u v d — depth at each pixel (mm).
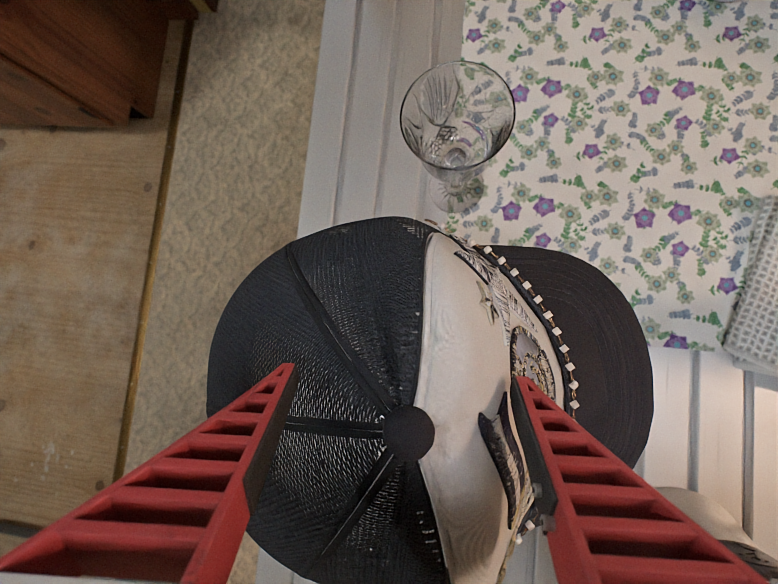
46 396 1393
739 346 429
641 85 488
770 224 444
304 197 530
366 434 129
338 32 550
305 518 149
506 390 148
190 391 1326
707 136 472
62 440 1367
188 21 1475
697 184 467
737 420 437
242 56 1435
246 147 1394
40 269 1450
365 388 129
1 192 1508
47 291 1437
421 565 122
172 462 103
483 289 147
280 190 1360
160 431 1325
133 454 1329
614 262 470
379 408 126
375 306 142
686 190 468
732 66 476
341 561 147
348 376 134
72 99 1186
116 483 97
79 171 1473
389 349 130
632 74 491
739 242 455
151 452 1321
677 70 484
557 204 486
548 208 487
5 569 81
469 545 118
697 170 469
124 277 1402
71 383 1386
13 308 1447
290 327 160
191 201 1400
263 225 1355
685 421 443
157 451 1319
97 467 1340
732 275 452
